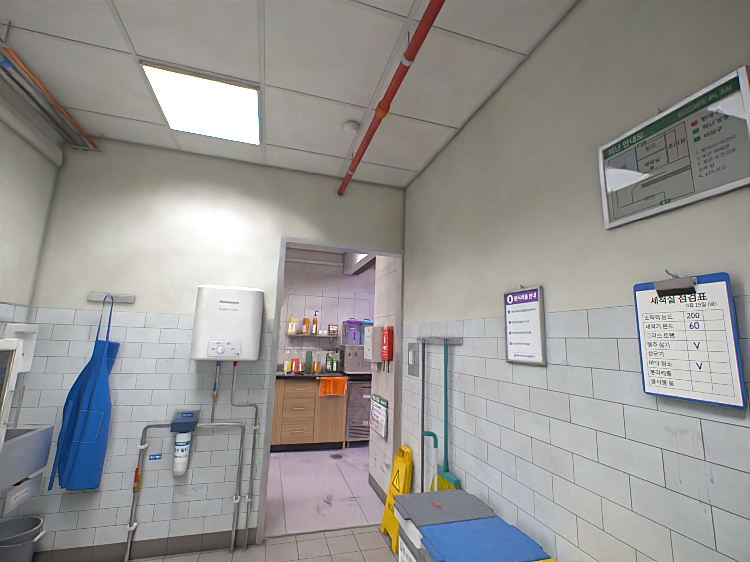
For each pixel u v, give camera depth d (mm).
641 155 1055
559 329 1311
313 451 4230
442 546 1239
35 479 1710
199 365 2368
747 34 842
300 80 1813
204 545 2215
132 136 2386
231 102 1966
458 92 1862
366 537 2422
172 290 2393
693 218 919
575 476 1195
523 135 1599
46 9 1461
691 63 954
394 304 3067
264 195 2680
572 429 1221
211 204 2556
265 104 2011
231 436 2357
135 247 2368
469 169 2033
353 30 1509
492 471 1615
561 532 1230
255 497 2341
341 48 1605
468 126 2085
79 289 2238
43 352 2133
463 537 1301
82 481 1976
